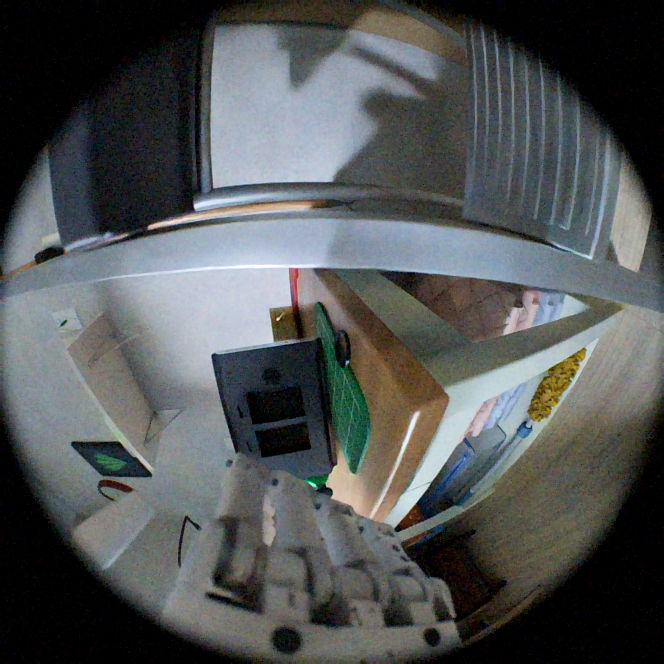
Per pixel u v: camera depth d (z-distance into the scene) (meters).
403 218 0.090
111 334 0.525
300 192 0.254
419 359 0.187
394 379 0.126
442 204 0.359
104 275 0.098
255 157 0.456
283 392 0.283
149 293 0.531
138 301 0.530
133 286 0.506
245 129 0.413
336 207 0.571
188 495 1.051
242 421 0.255
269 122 0.419
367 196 0.296
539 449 0.589
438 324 0.243
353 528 0.070
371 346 0.152
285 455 0.273
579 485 0.408
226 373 0.246
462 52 0.316
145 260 0.093
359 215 0.092
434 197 0.342
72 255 0.092
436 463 0.255
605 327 0.281
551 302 0.360
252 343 0.699
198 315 0.607
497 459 0.558
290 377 0.266
